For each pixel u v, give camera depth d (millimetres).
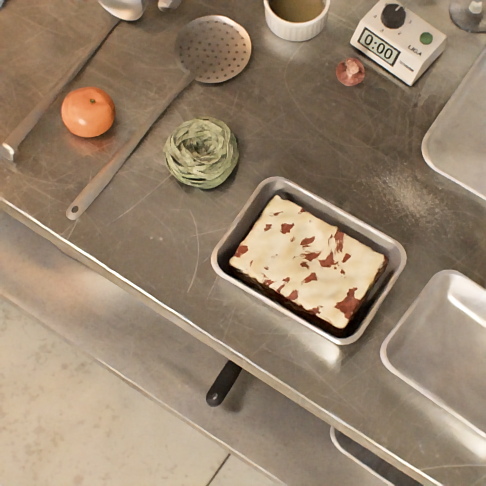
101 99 1672
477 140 1692
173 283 1619
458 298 1597
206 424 2211
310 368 1574
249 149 1691
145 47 1753
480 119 1704
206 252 1635
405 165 1679
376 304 1552
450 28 1760
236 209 1657
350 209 1656
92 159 1688
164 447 2436
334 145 1692
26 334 2526
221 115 1711
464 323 1593
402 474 2172
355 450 2189
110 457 2429
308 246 1595
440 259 1628
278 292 1572
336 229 1598
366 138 1695
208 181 1647
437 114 1708
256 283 1592
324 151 1688
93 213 1657
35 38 1761
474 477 1519
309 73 1734
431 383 1564
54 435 2446
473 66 1714
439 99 1717
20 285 2313
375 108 1712
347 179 1672
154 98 1722
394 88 1724
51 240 1674
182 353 2261
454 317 1596
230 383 2162
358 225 1598
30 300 2302
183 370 2249
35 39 1761
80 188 1671
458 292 1591
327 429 2205
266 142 1694
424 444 1535
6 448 2437
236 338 1590
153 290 1616
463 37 1755
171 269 1626
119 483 2409
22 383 2487
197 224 1650
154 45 1754
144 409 2465
